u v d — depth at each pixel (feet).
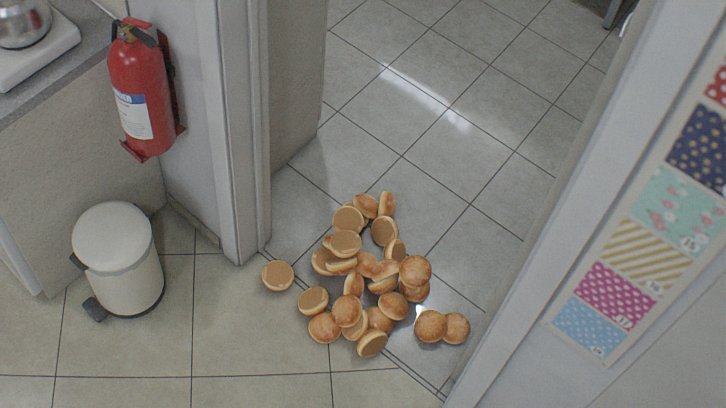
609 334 4.283
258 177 7.368
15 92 6.179
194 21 5.822
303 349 7.711
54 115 6.495
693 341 3.823
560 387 5.080
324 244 8.327
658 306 3.840
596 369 4.638
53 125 6.552
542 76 10.496
